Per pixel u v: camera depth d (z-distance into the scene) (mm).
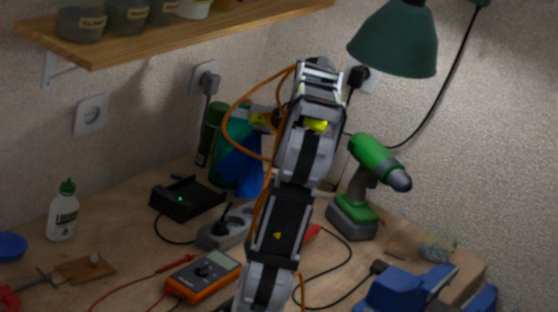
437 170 1901
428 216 1950
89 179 1729
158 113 1814
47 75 1460
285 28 1998
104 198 1728
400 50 1437
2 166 1491
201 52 1830
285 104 1631
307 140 1283
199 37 1471
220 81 1958
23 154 1521
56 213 1532
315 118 1374
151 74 1719
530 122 1750
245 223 1699
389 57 1442
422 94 1861
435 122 1866
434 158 1895
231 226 1677
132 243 1618
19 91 1430
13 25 1337
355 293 1646
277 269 1342
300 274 1496
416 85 1862
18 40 1367
